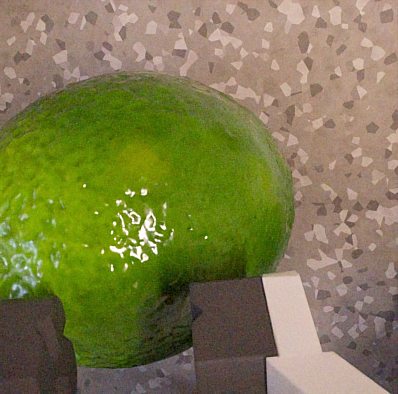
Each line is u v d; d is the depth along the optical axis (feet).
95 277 0.309
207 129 0.340
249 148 0.354
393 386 0.521
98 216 0.306
